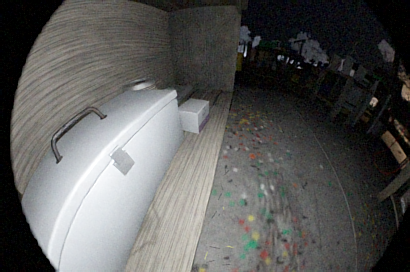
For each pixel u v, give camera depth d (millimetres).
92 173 97
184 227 208
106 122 167
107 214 114
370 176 414
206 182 297
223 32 584
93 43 209
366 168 479
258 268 230
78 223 62
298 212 366
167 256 157
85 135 136
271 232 322
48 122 133
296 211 370
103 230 99
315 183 461
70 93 199
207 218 368
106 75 330
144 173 213
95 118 180
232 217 373
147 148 217
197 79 865
